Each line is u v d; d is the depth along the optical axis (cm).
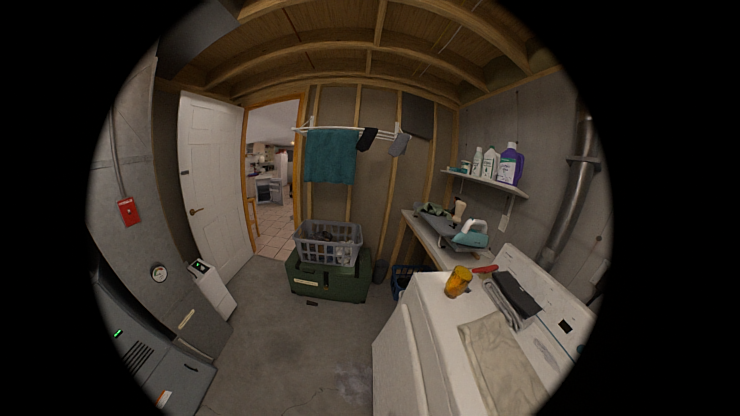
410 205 145.3
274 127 216.2
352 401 41.5
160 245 24.8
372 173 135.0
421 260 173.6
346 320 111.5
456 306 32.2
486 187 73.4
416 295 43.6
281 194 373.6
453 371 13.7
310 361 69.0
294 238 106.1
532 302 15.3
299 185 134.6
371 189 141.5
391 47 40.6
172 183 54.2
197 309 42.1
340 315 116.3
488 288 33.7
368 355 78.4
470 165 81.1
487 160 57.1
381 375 40.3
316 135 90.3
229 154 102.4
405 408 14.7
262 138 302.7
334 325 105.1
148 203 17.6
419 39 32.7
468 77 40.0
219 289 74.1
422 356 25.8
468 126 80.8
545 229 23.2
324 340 89.4
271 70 72.4
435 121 98.0
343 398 43.5
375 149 125.0
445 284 42.6
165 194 48.3
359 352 81.1
